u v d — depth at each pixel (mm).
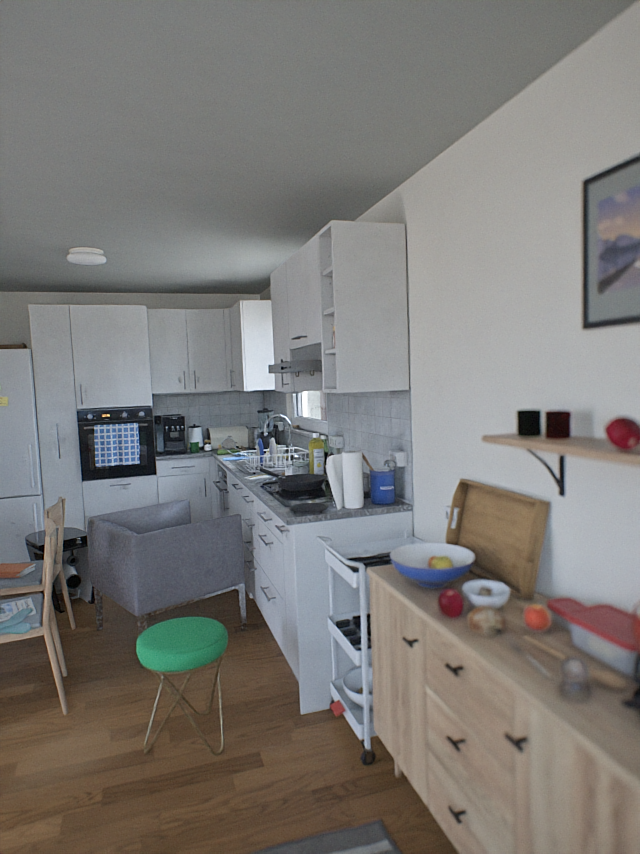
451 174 2203
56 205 2722
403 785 2109
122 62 1549
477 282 2081
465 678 1515
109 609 3899
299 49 1520
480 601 1652
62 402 4644
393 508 2651
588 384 1597
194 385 5181
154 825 1961
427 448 2523
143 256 3846
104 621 3701
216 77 1643
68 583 4000
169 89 1699
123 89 1689
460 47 1538
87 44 1463
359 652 2197
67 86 1661
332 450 3762
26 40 1437
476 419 2141
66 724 2574
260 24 1408
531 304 1806
